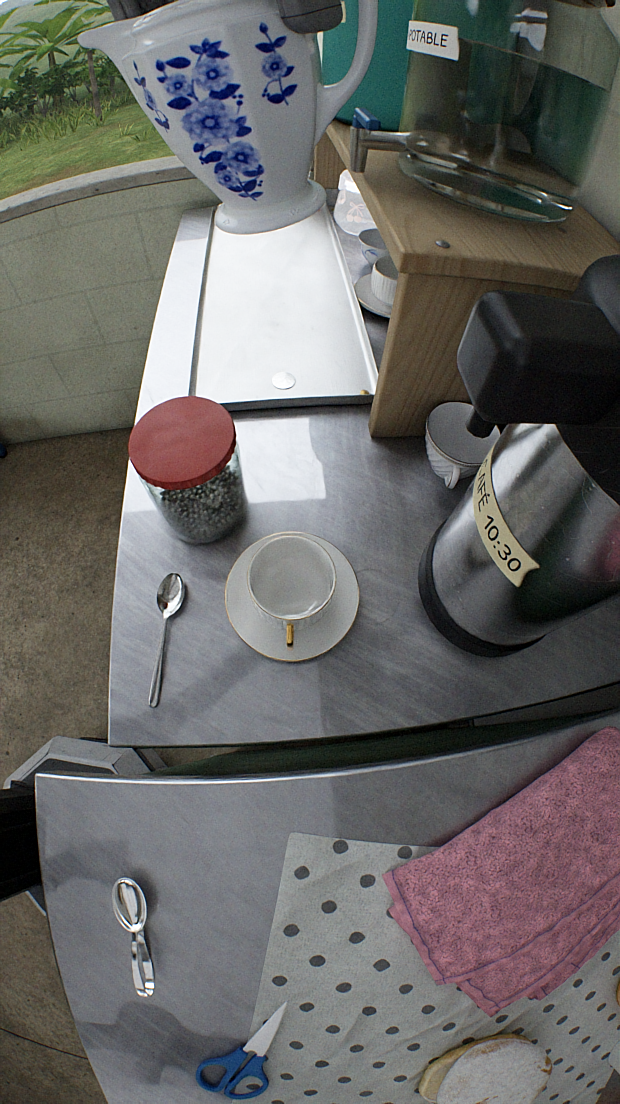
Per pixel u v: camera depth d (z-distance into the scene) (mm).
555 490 207
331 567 383
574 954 179
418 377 430
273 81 114
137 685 389
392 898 223
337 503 480
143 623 417
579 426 174
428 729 1096
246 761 601
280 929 221
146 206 818
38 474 1442
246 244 727
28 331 1071
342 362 576
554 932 187
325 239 738
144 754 920
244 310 628
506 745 279
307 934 219
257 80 111
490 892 206
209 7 78
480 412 163
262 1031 174
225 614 423
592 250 330
